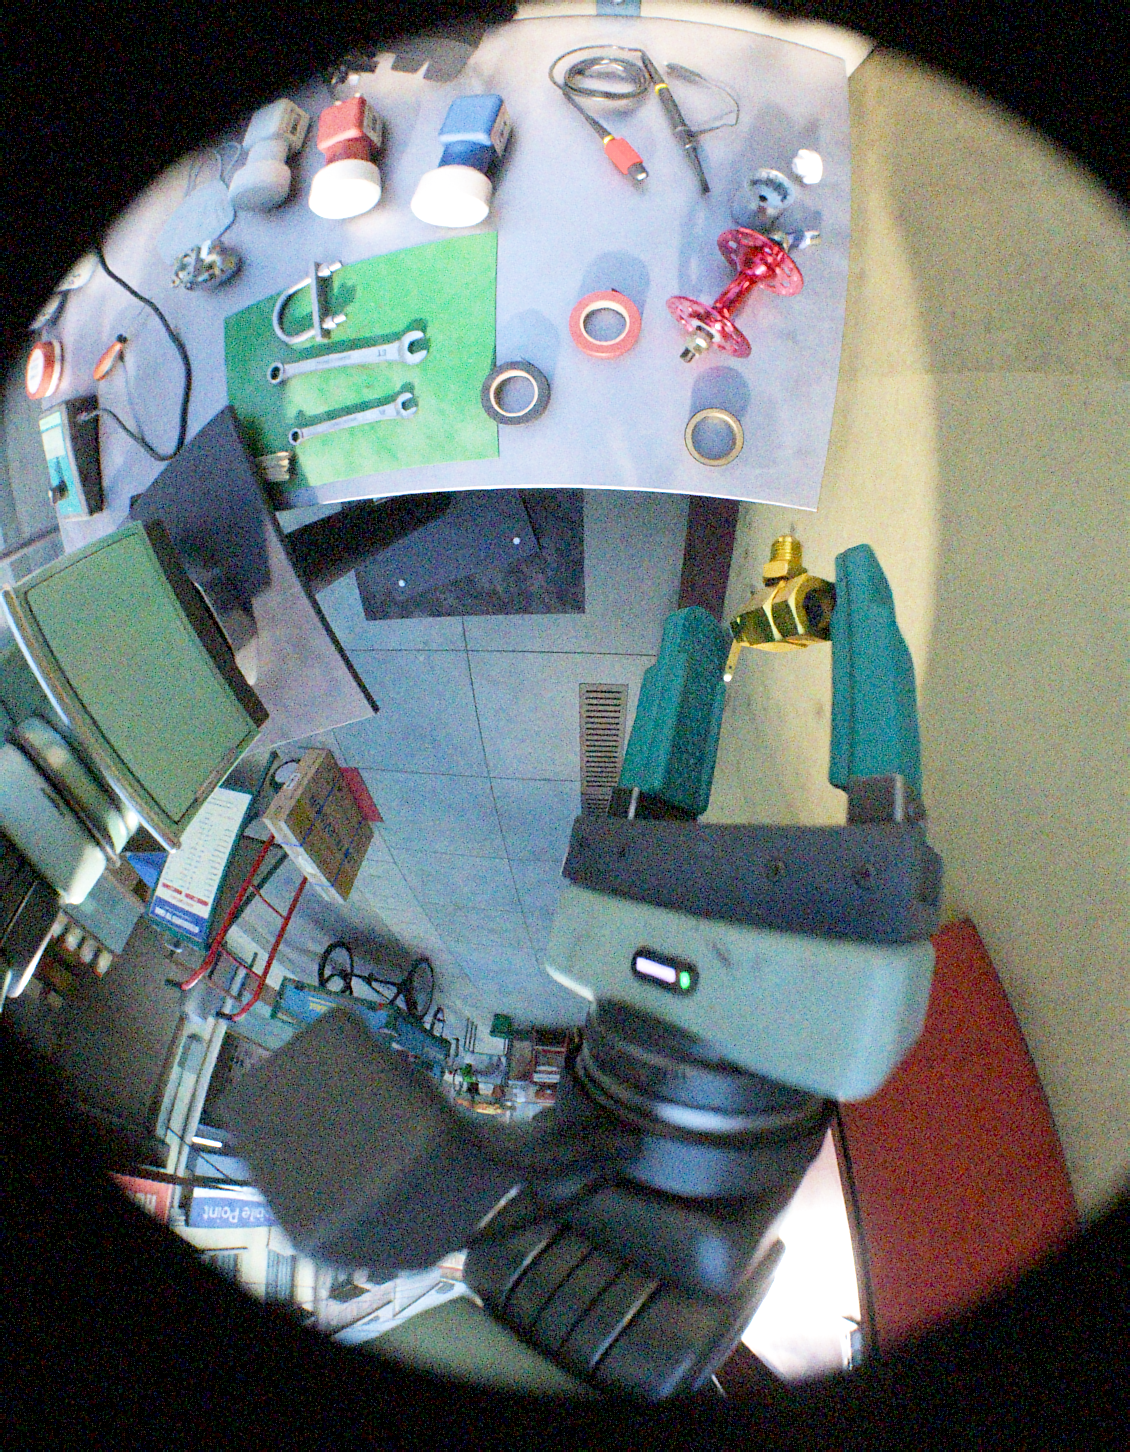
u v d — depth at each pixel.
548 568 1.155
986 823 0.182
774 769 0.505
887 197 0.153
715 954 0.074
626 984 0.084
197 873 1.085
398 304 0.232
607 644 1.302
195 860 1.113
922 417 0.216
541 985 3.019
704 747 0.145
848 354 0.286
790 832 0.076
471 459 0.321
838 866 0.066
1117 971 0.079
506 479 0.336
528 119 0.133
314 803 1.370
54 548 0.773
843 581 0.104
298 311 0.213
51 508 0.666
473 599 1.194
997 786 0.177
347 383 0.265
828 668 0.382
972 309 0.138
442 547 1.086
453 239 0.203
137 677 0.203
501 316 0.253
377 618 1.206
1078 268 0.059
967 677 0.205
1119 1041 0.063
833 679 0.096
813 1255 0.071
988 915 0.166
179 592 0.256
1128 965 0.075
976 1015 0.131
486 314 0.249
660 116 0.137
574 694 1.402
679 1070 0.061
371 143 0.112
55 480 0.178
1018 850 0.155
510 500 1.027
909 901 0.055
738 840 0.084
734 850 0.083
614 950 0.091
